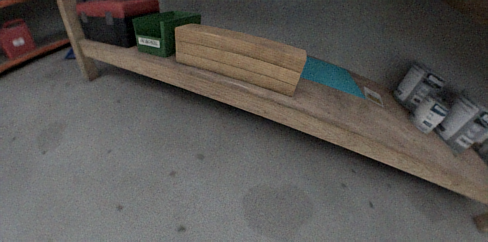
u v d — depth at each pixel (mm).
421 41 550
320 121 428
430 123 416
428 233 379
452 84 565
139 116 634
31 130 460
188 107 720
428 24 494
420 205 469
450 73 546
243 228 394
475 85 496
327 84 552
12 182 306
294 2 714
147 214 376
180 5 925
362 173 574
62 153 434
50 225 276
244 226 398
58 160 412
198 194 447
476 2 229
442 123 429
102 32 551
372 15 599
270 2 755
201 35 416
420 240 363
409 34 563
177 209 404
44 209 297
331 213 444
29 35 757
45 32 1056
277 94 440
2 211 242
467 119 336
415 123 463
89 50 628
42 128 482
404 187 534
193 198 436
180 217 390
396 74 699
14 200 276
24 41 738
